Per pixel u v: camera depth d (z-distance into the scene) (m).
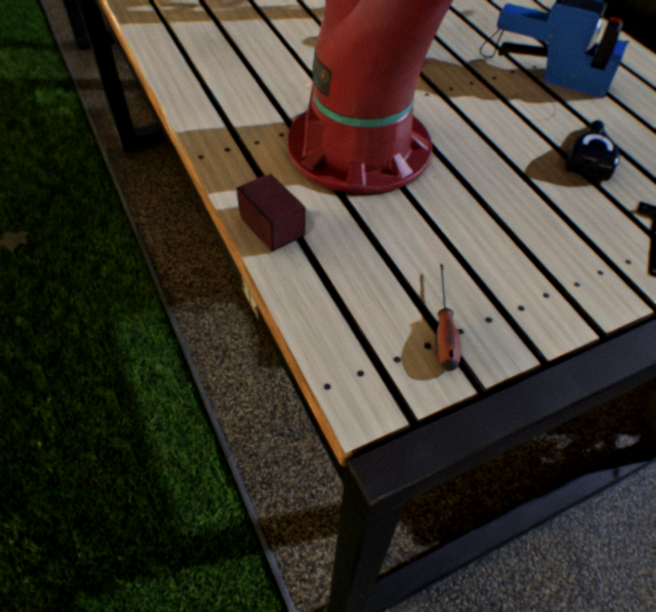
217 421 1.427
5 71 2.260
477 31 1.094
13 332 1.571
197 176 0.829
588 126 0.935
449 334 0.651
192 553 1.256
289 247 0.754
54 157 1.977
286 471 1.358
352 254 0.751
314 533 1.278
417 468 0.585
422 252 0.757
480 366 0.658
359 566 0.749
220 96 0.942
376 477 0.578
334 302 0.706
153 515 1.300
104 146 2.017
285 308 0.697
